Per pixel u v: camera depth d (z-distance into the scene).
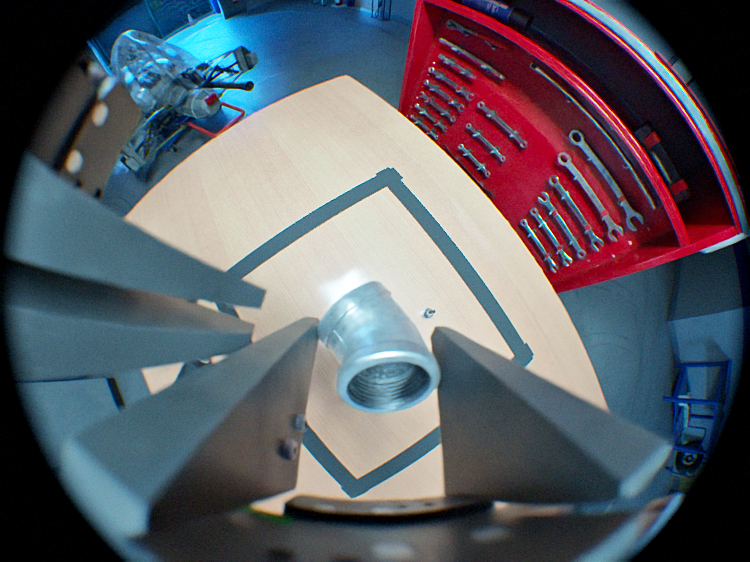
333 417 0.324
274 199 0.396
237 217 0.384
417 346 0.080
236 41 1.727
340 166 0.418
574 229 0.510
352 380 0.092
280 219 0.388
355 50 1.591
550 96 0.348
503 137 0.545
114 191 1.131
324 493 0.289
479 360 0.060
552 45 0.299
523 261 0.400
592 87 0.248
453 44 0.419
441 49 0.474
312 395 0.330
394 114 0.462
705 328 0.642
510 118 0.485
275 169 0.410
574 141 0.361
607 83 0.303
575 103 0.294
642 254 0.311
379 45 1.645
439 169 0.431
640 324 1.159
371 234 0.391
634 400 1.009
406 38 1.739
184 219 0.378
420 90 0.656
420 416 0.332
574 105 0.313
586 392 0.349
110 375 0.834
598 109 0.225
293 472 0.057
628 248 0.373
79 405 0.430
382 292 0.104
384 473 0.305
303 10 2.051
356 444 0.316
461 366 0.071
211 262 0.363
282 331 0.074
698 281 0.886
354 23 1.831
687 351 0.900
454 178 0.429
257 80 1.431
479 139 0.618
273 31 1.769
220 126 1.285
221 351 0.054
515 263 0.398
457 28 0.351
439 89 0.582
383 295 0.102
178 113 0.900
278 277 0.366
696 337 0.770
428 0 0.292
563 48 0.321
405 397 0.094
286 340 0.066
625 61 0.186
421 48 0.482
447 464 0.064
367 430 0.322
